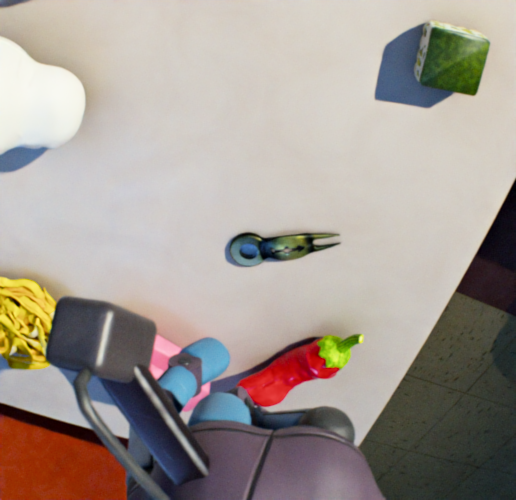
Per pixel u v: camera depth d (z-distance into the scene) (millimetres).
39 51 364
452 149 396
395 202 422
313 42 358
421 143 395
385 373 523
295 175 414
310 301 478
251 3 345
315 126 392
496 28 343
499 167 401
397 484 1883
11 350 483
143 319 145
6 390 565
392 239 441
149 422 146
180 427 148
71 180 422
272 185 419
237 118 391
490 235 1300
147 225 442
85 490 859
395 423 1688
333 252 450
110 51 365
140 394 143
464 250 444
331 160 406
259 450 159
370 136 394
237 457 156
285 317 489
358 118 387
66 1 344
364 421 563
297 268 460
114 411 571
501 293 1395
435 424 1689
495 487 1908
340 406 551
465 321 1450
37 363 486
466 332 1472
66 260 464
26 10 347
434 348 1507
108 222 442
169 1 345
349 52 361
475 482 1883
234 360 520
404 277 461
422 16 344
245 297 478
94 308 131
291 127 393
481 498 1950
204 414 180
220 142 401
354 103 381
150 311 491
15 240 455
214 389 543
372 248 446
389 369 520
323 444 162
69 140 403
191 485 151
